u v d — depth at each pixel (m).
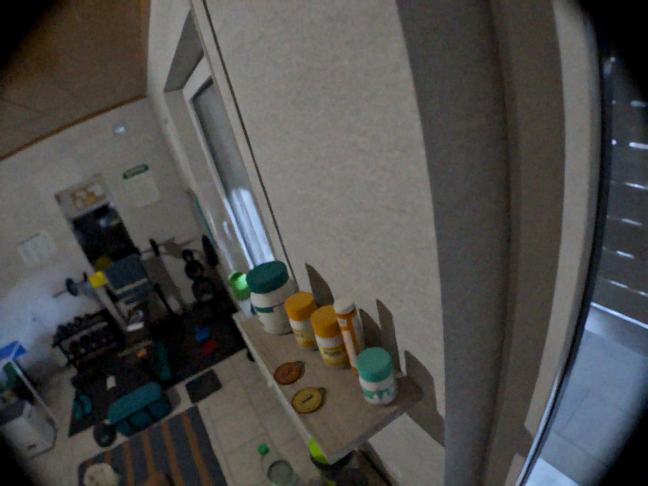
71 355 3.023
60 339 2.937
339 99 0.324
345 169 0.379
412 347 0.423
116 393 2.802
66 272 3.085
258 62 0.447
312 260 0.626
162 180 3.351
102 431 2.220
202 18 0.570
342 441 0.407
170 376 2.801
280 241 0.768
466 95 0.263
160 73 1.425
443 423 0.432
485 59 0.263
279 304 0.614
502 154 0.311
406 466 0.689
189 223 3.635
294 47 0.348
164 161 3.302
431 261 0.313
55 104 1.763
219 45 0.555
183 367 2.956
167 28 0.891
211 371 2.793
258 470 1.859
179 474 1.910
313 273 0.656
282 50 0.373
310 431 0.434
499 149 0.306
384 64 0.247
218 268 3.519
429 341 0.378
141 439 2.234
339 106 0.330
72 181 2.884
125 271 3.140
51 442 2.255
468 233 0.316
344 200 0.414
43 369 3.169
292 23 0.327
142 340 2.742
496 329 0.414
